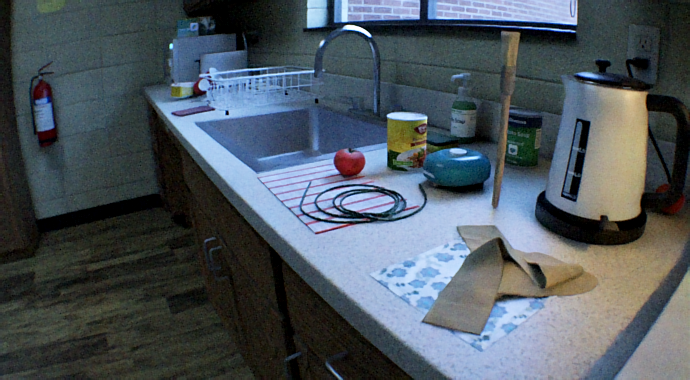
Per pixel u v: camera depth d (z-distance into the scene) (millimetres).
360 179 752
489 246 454
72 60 1984
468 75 972
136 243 2102
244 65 2043
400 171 800
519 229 571
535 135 810
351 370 524
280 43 1946
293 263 523
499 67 990
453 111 996
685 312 306
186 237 2237
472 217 610
